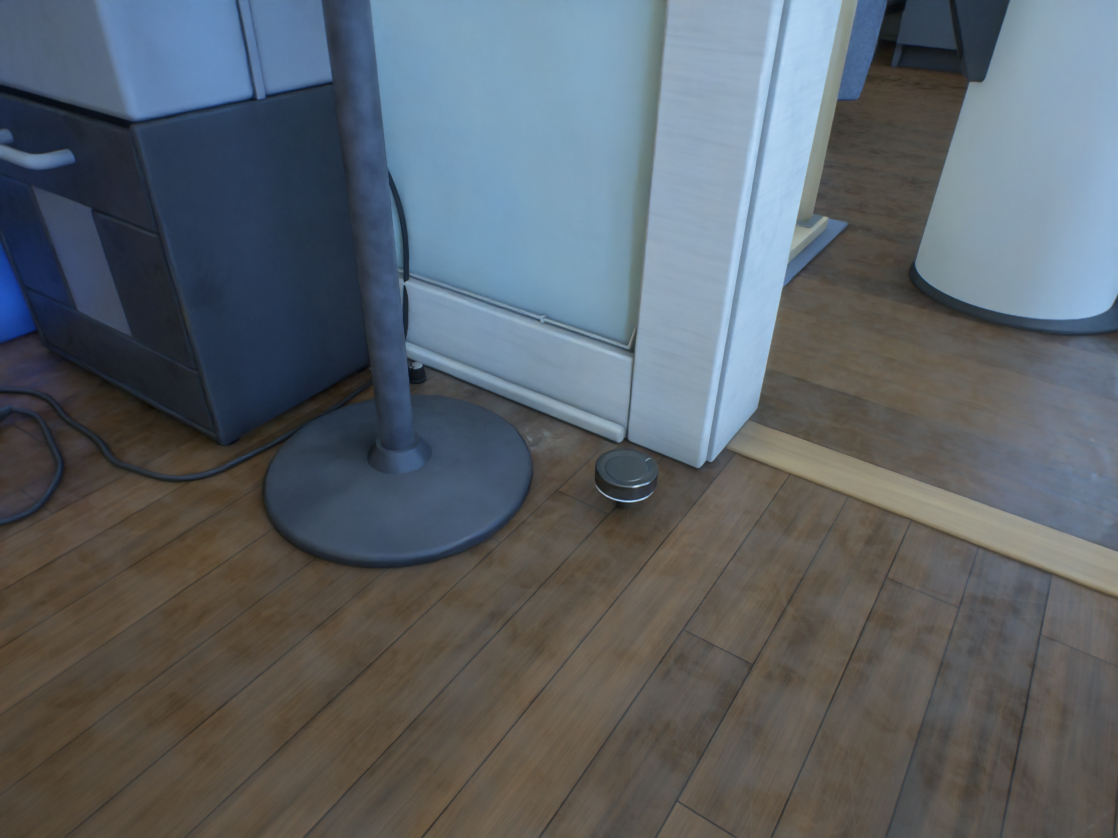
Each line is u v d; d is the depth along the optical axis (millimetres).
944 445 795
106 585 610
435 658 560
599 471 673
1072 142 893
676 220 637
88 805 466
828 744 511
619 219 689
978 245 1006
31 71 617
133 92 563
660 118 604
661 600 611
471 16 678
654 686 545
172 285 655
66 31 563
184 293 652
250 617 587
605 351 750
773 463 757
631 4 593
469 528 655
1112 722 531
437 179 789
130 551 641
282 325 750
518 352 817
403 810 468
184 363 708
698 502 711
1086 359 953
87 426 784
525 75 675
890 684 552
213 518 676
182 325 677
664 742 509
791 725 522
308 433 760
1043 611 612
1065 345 982
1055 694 549
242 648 563
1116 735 523
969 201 1001
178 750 496
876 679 555
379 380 657
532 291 787
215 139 628
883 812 475
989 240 993
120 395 832
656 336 703
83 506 685
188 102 599
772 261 700
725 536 674
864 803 479
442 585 618
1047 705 541
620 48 615
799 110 620
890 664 566
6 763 486
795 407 847
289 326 758
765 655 570
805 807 476
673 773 492
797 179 679
